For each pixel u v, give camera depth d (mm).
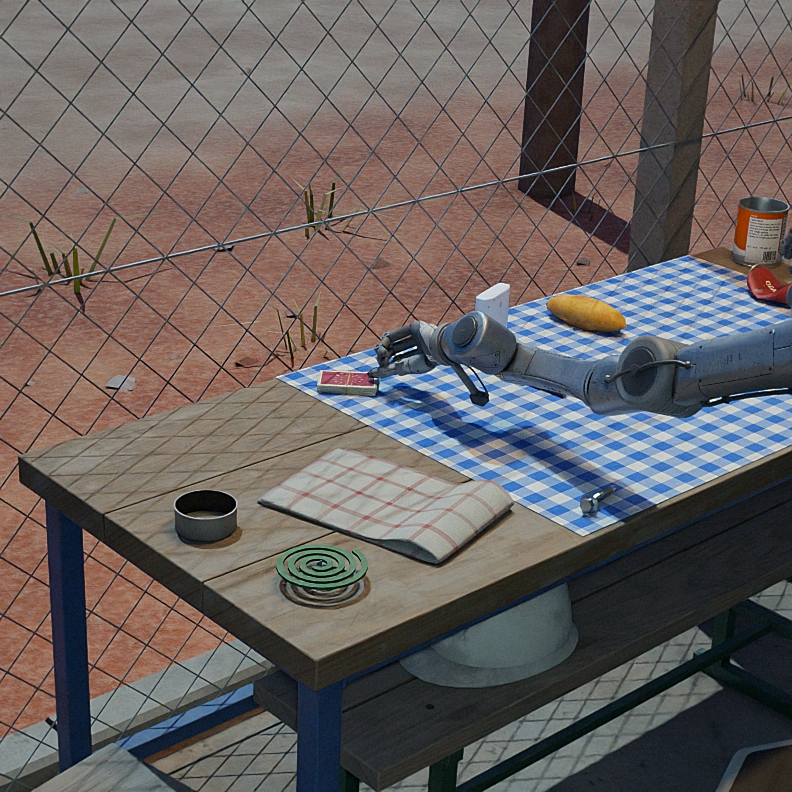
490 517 2175
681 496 2291
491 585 2049
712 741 3027
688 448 2435
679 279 3135
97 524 2191
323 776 2004
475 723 2301
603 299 3014
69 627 2430
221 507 2181
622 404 2202
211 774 2873
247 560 2075
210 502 2182
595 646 2497
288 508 2193
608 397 2214
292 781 2865
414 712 2317
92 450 2347
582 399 2265
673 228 3396
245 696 2755
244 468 2314
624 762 2956
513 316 2913
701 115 3333
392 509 2199
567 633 2473
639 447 2431
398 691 2364
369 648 1928
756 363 2003
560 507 2242
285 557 2038
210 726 2715
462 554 2113
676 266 3205
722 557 2772
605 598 2631
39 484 2293
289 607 1975
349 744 2241
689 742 3021
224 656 3082
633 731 3046
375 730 2274
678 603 2626
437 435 2440
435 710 2324
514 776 2905
